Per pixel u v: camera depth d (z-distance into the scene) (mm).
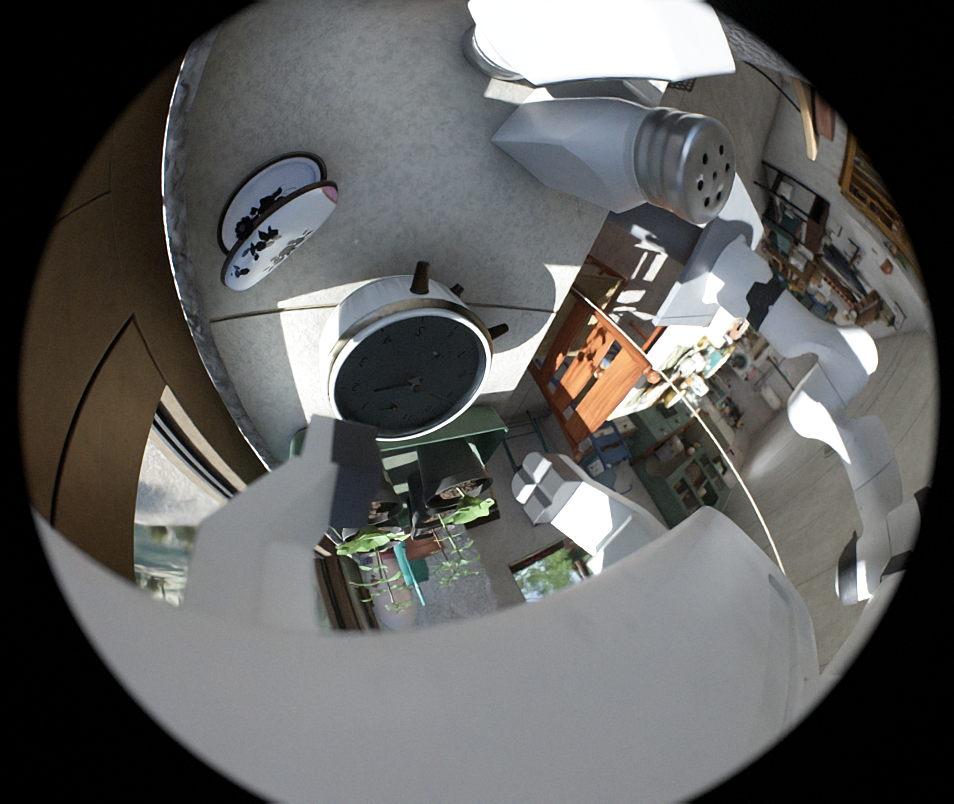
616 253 1319
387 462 278
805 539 633
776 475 1856
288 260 96
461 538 999
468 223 122
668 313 397
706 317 492
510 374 248
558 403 811
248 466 159
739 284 299
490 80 58
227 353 111
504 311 184
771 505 1457
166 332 63
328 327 107
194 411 91
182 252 67
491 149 91
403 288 104
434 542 506
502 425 249
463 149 87
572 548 1904
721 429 2759
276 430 176
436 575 865
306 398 168
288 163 57
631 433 2420
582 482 72
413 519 291
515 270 158
